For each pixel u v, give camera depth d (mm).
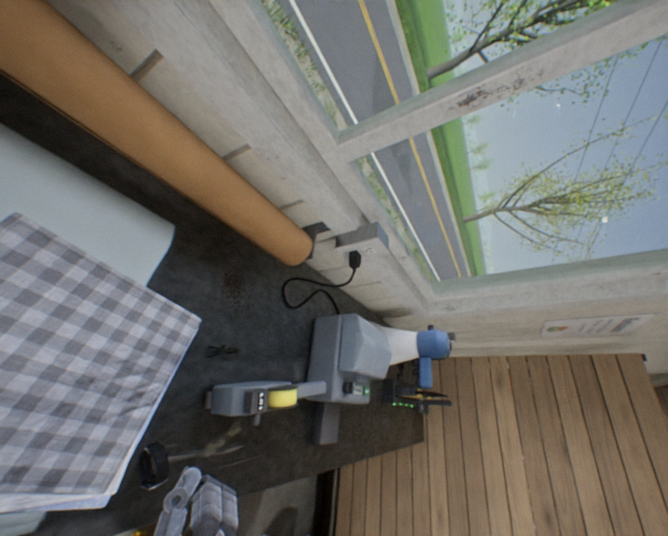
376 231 581
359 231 606
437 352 875
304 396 536
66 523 293
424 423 1572
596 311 1001
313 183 492
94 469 315
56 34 247
